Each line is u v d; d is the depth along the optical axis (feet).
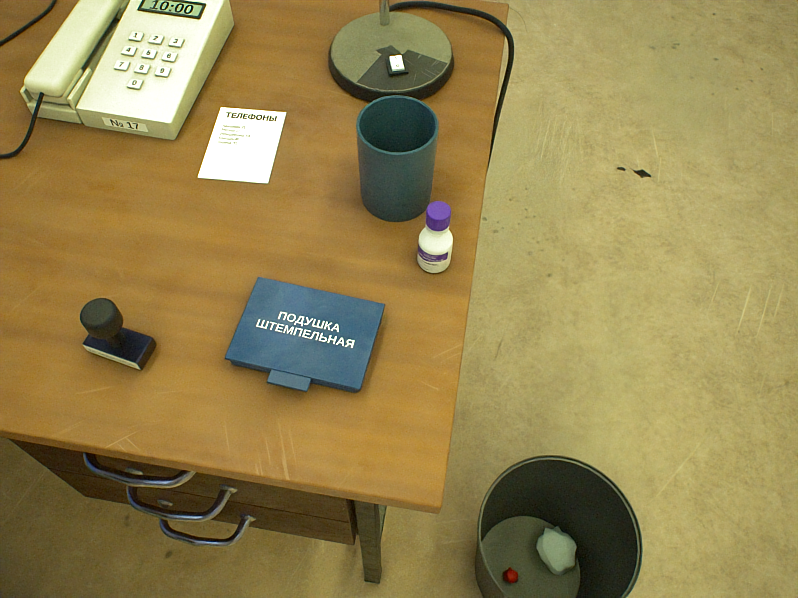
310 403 1.963
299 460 1.875
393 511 4.229
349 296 2.088
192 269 2.194
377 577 3.858
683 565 4.088
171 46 2.561
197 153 2.452
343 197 2.357
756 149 5.863
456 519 4.210
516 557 4.086
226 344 2.056
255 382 1.994
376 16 2.768
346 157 2.453
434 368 2.026
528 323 4.937
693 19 6.764
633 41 6.572
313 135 2.506
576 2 6.870
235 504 2.769
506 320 4.947
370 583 4.010
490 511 3.800
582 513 3.843
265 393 1.976
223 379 1.997
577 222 5.420
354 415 1.946
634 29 6.666
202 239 2.256
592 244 5.311
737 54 6.502
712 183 5.655
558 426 4.534
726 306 5.038
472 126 2.542
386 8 2.675
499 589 3.180
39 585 3.972
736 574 4.065
